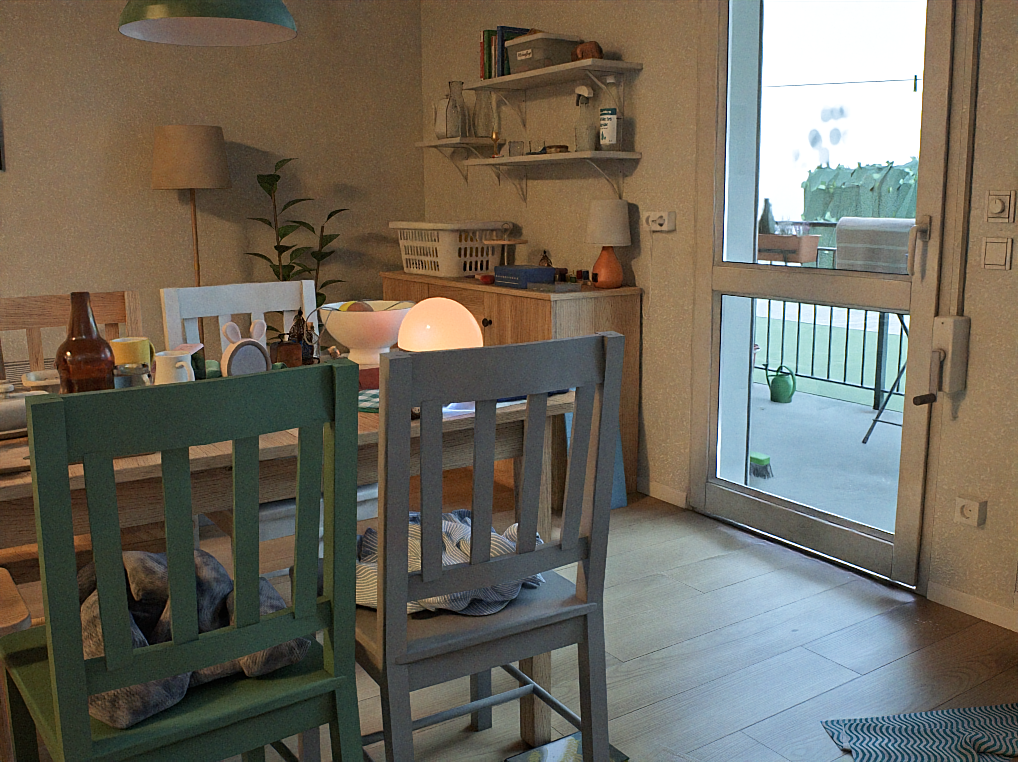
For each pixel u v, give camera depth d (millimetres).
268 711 1308
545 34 3616
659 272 3517
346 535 1320
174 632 1198
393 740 1443
